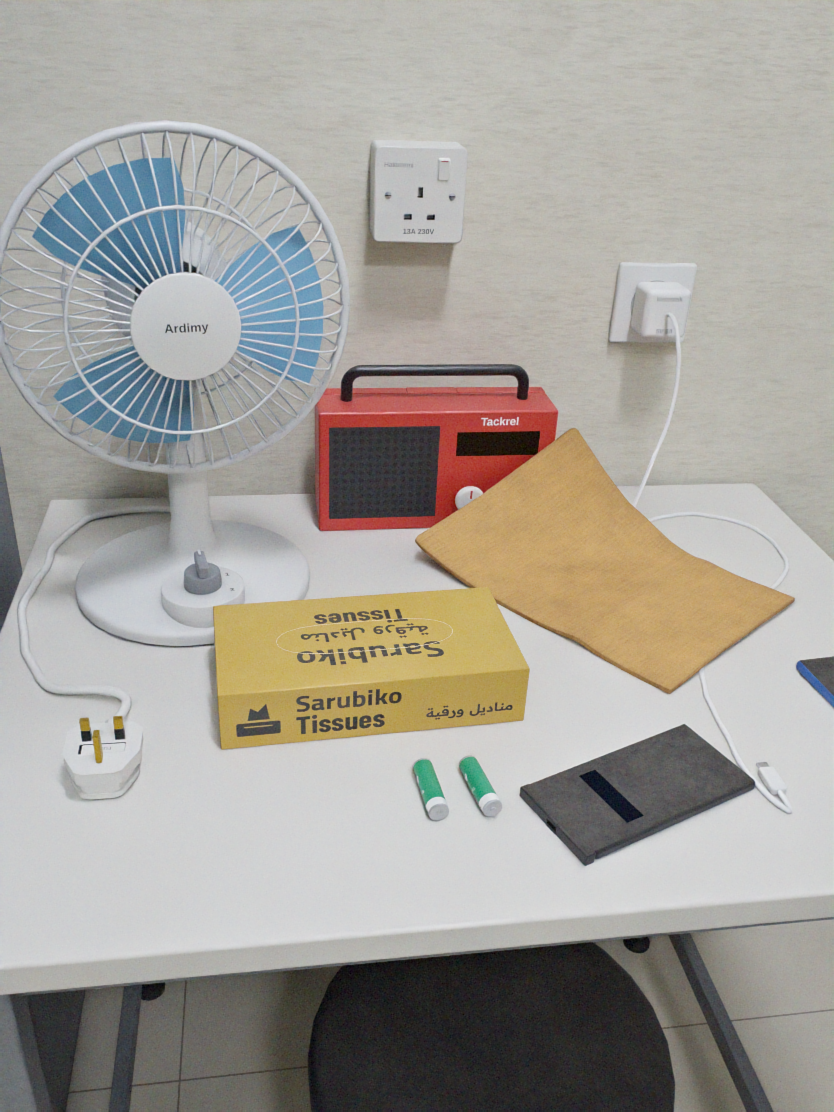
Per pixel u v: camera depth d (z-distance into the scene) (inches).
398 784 27.69
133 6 34.00
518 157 38.27
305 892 24.24
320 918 23.58
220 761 28.19
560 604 36.01
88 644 32.86
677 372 39.74
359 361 41.36
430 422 38.70
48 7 33.66
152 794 26.93
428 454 39.35
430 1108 31.06
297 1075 50.96
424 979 35.12
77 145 26.98
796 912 25.15
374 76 36.15
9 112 35.03
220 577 33.47
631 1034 33.59
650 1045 33.27
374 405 38.78
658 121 38.36
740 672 33.10
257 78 35.63
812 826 26.97
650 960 58.05
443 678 28.91
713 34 37.11
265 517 41.28
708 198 40.11
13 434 40.76
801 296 42.78
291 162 37.18
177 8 34.22
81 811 26.27
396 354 41.44
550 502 39.82
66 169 36.19
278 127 36.53
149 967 22.73
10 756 27.99
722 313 42.64
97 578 34.99
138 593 33.90
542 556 38.81
